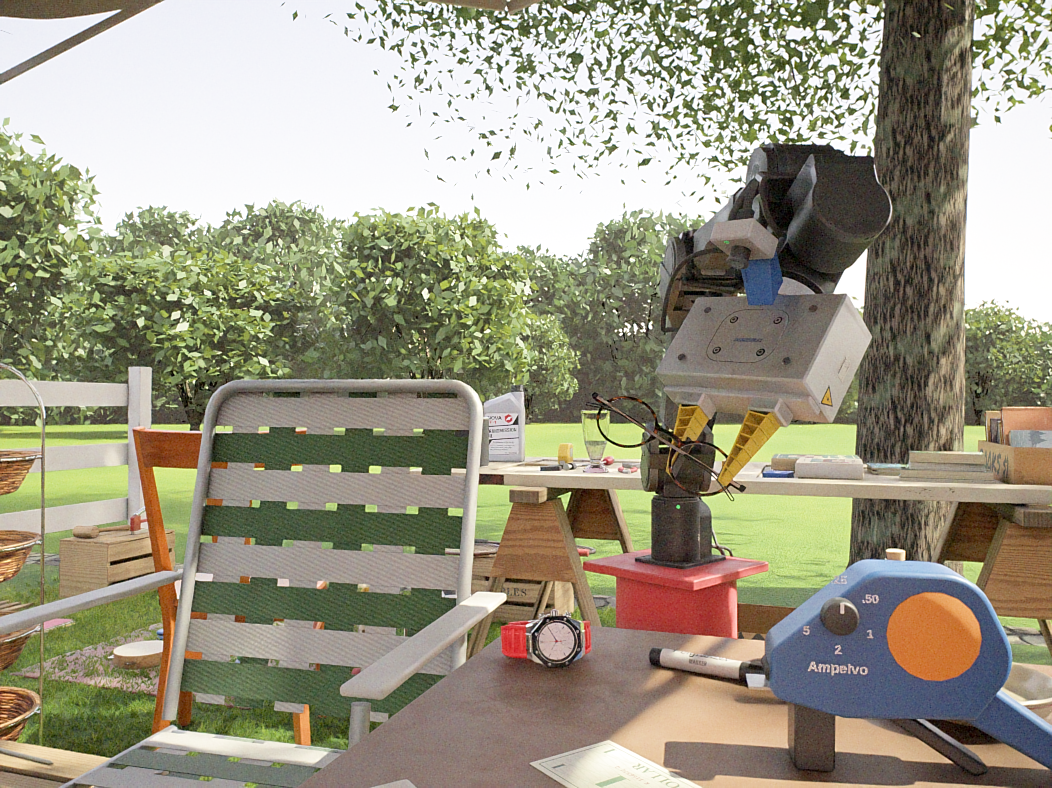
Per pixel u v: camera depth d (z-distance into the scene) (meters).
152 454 2.003
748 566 1.088
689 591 1.041
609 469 2.655
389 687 0.876
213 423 1.476
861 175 0.619
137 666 2.972
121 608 3.804
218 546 1.434
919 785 0.509
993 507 2.221
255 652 1.375
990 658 0.505
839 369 0.604
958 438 6.139
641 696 0.664
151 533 2.058
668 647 0.798
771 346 0.618
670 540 1.090
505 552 2.390
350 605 1.353
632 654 0.776
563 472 2.433
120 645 3.262
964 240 6.162
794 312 0.625
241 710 2.541
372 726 2.459
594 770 0.527
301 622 1.369
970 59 6.077
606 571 1.090
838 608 0.510
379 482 1.387
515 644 0.748
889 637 0.515
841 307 0.601
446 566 1.327
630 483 2.279
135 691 2.745
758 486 2.172
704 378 0.646
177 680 1.385
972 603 0.508
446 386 1.376
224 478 1.460
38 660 3.086
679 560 1.088
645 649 0.792
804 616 0.539
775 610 2.687
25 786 1.433
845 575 0.549
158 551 2.058
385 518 1.371
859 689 0.519
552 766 0.533
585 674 0.718
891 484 2.084
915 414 6.054
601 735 0.585
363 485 1.393
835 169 0.619
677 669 0.732
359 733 0.882
